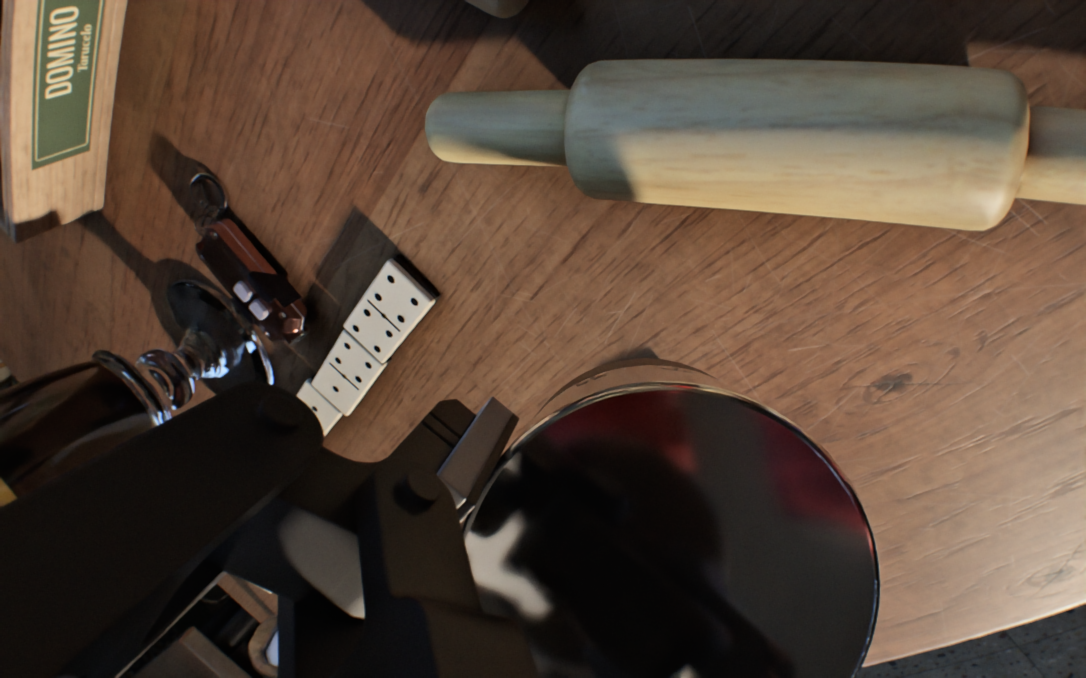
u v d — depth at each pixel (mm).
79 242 338
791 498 95
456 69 190
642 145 141
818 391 194
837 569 95
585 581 98
